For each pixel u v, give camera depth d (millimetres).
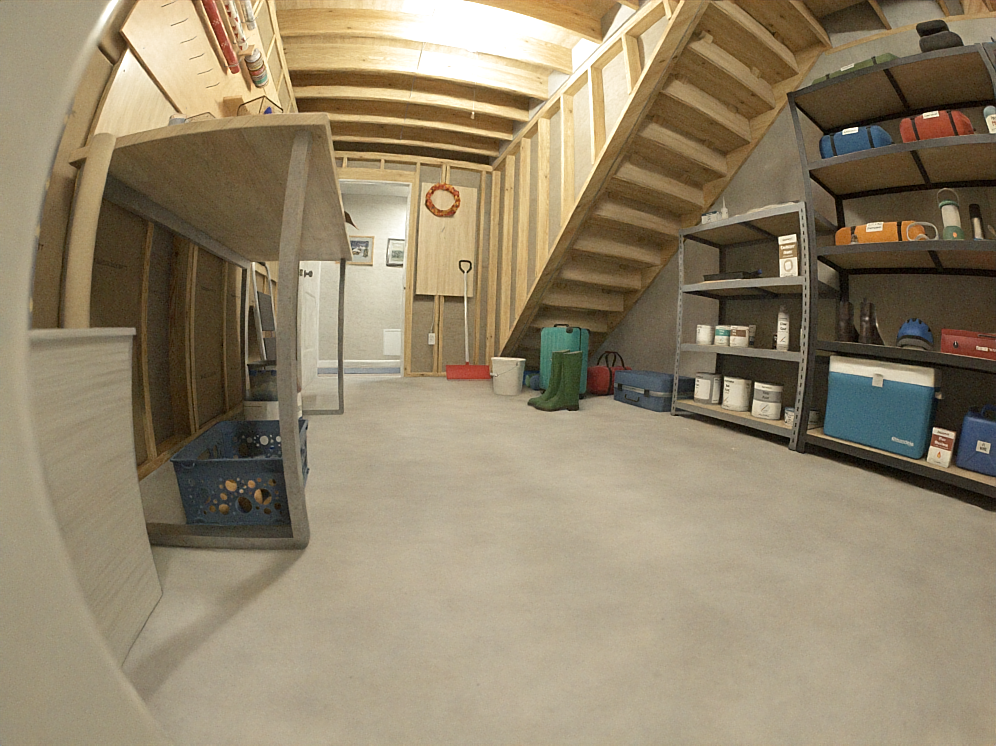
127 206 613
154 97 615
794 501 940
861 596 456
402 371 3891
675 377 2277
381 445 1489
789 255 1500
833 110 1147
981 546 392
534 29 1884
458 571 686
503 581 660
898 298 1177
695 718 323
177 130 464
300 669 391
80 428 280
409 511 932
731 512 916
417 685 402
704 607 547
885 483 962
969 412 704
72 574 91
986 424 610
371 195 4710
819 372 1688
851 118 1129
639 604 579
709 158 2060
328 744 283
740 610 520
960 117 422
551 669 442
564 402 2372
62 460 240
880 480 998
